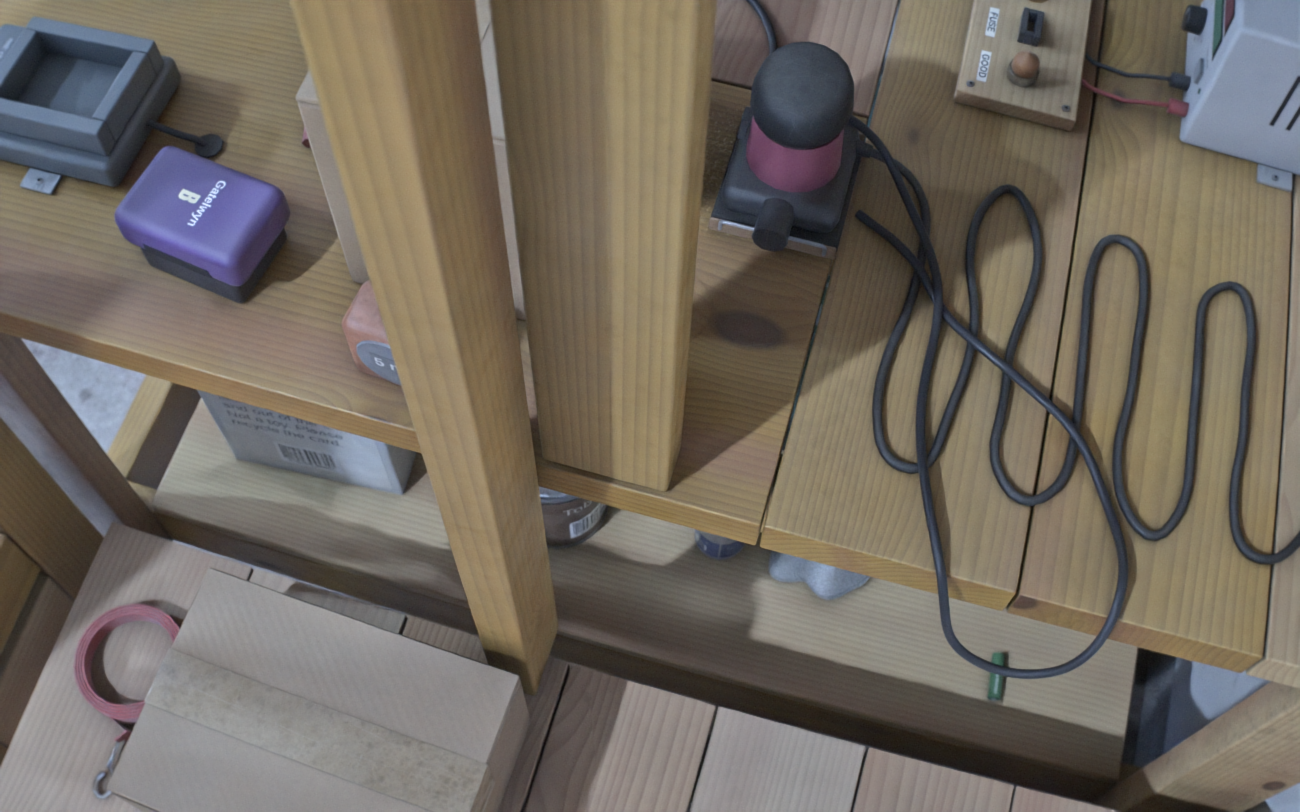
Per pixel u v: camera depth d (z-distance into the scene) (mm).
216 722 1038
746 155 1001
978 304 994
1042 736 1365
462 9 520
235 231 934
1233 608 885
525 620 1038
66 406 1246
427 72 501
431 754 1031
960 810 1153
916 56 1107
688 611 1426
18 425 1238
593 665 1492
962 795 1159
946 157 1058
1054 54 1092
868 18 1126
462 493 813
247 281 974
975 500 920
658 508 933
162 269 991
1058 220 1032
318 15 459
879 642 1412
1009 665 1401
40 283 992
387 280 611
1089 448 929
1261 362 976
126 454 1520
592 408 838
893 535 908
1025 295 994
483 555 900
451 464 778
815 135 924
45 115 995
